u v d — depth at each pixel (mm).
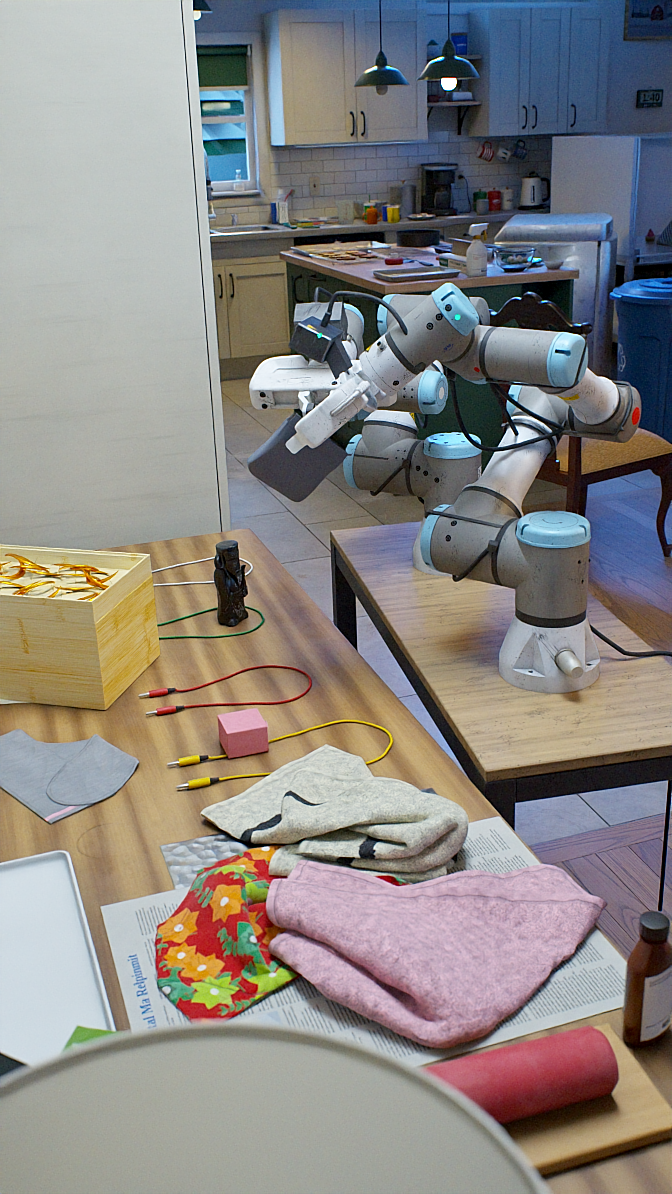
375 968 988
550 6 8026
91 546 2148
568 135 8387
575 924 1051
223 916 1063
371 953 993
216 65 7518
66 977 1033
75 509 2115
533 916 1064
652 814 2796
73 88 1879
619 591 4089
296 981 1022
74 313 1998
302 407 1590
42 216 1929
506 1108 836
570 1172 830
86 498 2114
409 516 4931
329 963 1001
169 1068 394
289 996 1005
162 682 1581
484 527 1495
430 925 1047
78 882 1169
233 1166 423
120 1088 393
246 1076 399
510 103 7833
